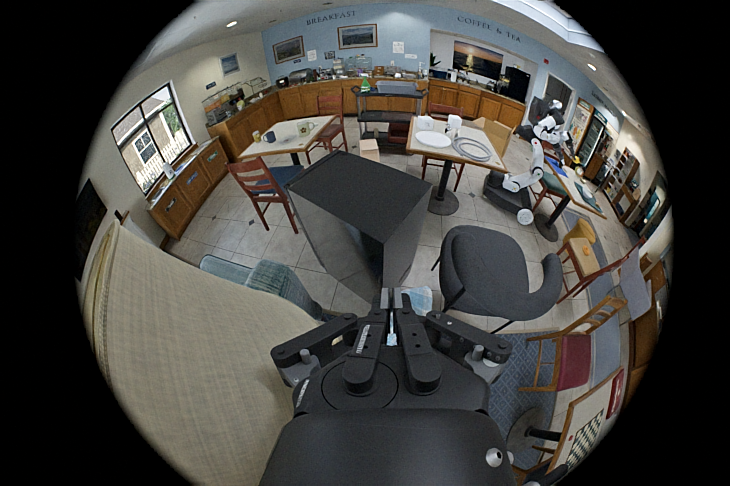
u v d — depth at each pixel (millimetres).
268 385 80
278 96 3053
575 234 1341
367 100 3088
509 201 1728
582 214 1891
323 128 1474
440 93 3146
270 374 88
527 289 821
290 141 1371
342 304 1385
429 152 1166
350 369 65
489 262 928
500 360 68
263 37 1995
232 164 1073
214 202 2185
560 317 1132
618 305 383
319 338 95
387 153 2513
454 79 2798
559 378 539
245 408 54
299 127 1315
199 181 1981
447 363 72
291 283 650
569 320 1088
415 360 68
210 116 1932
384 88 1736
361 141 2156
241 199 2141
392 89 1737
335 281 1490
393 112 2236
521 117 2893
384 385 64
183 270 83
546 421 590
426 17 1633
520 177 1620
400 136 2325
